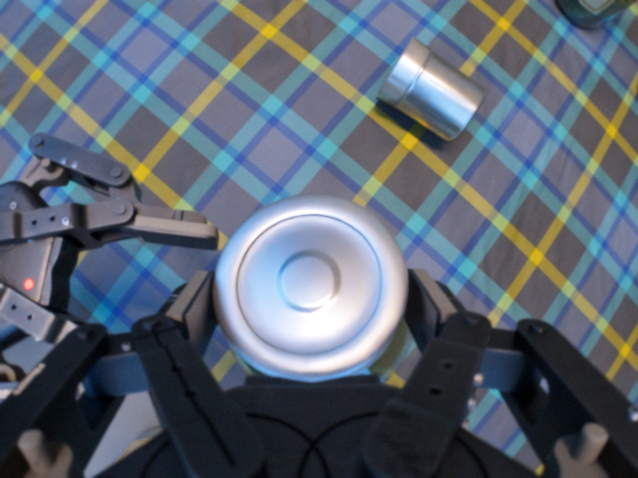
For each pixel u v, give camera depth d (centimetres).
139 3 35.9
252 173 35.9
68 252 14.9
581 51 38.4
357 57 36.8
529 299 36.9
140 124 35.5
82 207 14.5
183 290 11.8
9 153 34.6
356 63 36.8
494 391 36.4
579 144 37.9
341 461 5.5
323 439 6.0
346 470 5.3
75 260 15.7
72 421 7.0
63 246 14.4
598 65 38.5
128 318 34.8
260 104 36.2
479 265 36.7
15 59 34.9
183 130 35.7
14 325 12.7
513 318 36.7
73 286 34.6
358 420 6.4
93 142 35.2
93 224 14.5
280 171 36.0
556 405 7.0
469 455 5.5
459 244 36.7
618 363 37.3
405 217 36.5
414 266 36.4
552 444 6.9
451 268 36.6
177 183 35.5
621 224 37.9
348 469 5.3
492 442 36.2
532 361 8.2
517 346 9.0
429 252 36.5
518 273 36.9
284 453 5.7
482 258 36.8
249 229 13.7
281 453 5.7
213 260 35.4
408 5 37.4
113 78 35.5
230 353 35.2
